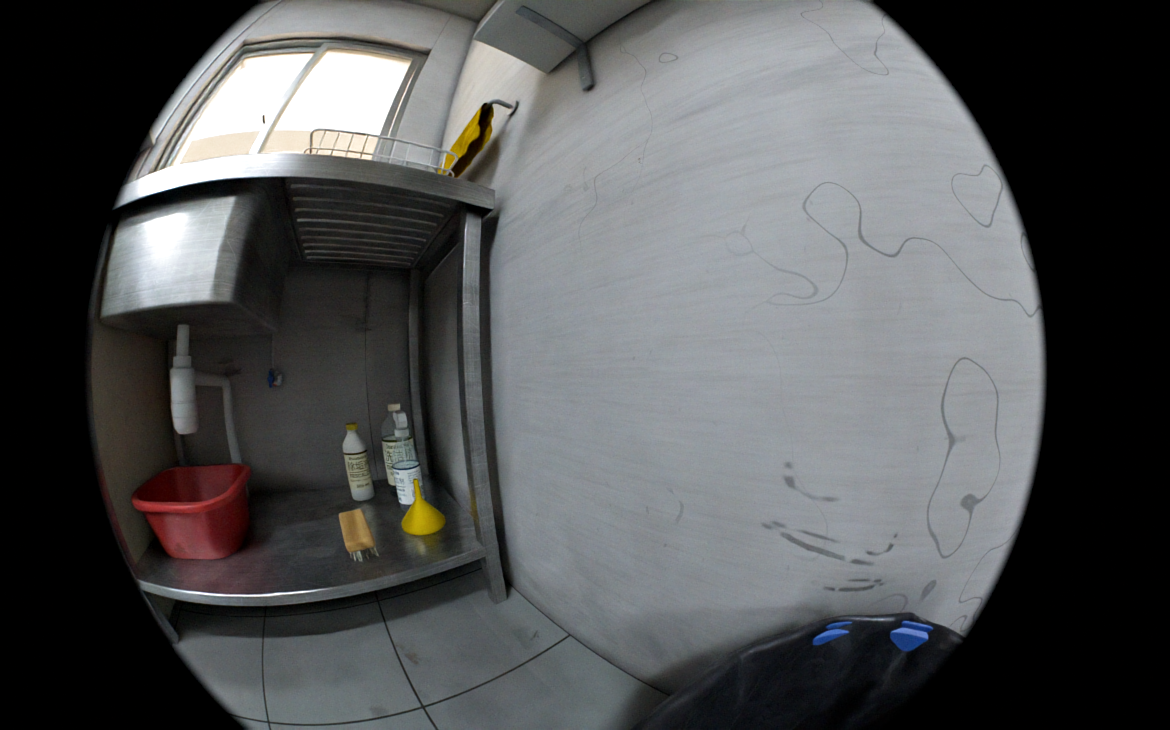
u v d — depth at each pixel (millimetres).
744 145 174
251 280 271
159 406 201
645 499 280
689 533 239
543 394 403
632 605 288
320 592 250
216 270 183
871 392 126
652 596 267
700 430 235
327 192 334
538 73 391
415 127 793
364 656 249
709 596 214
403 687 213
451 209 502
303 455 608
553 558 408
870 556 106
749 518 196
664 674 237
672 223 242
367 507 558
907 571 71
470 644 347
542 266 394
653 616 263
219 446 401
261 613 209
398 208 451
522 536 475
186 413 197
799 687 75
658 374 267
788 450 176
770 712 77
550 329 386
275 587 205
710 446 228
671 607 246
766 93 139
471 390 463
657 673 246
